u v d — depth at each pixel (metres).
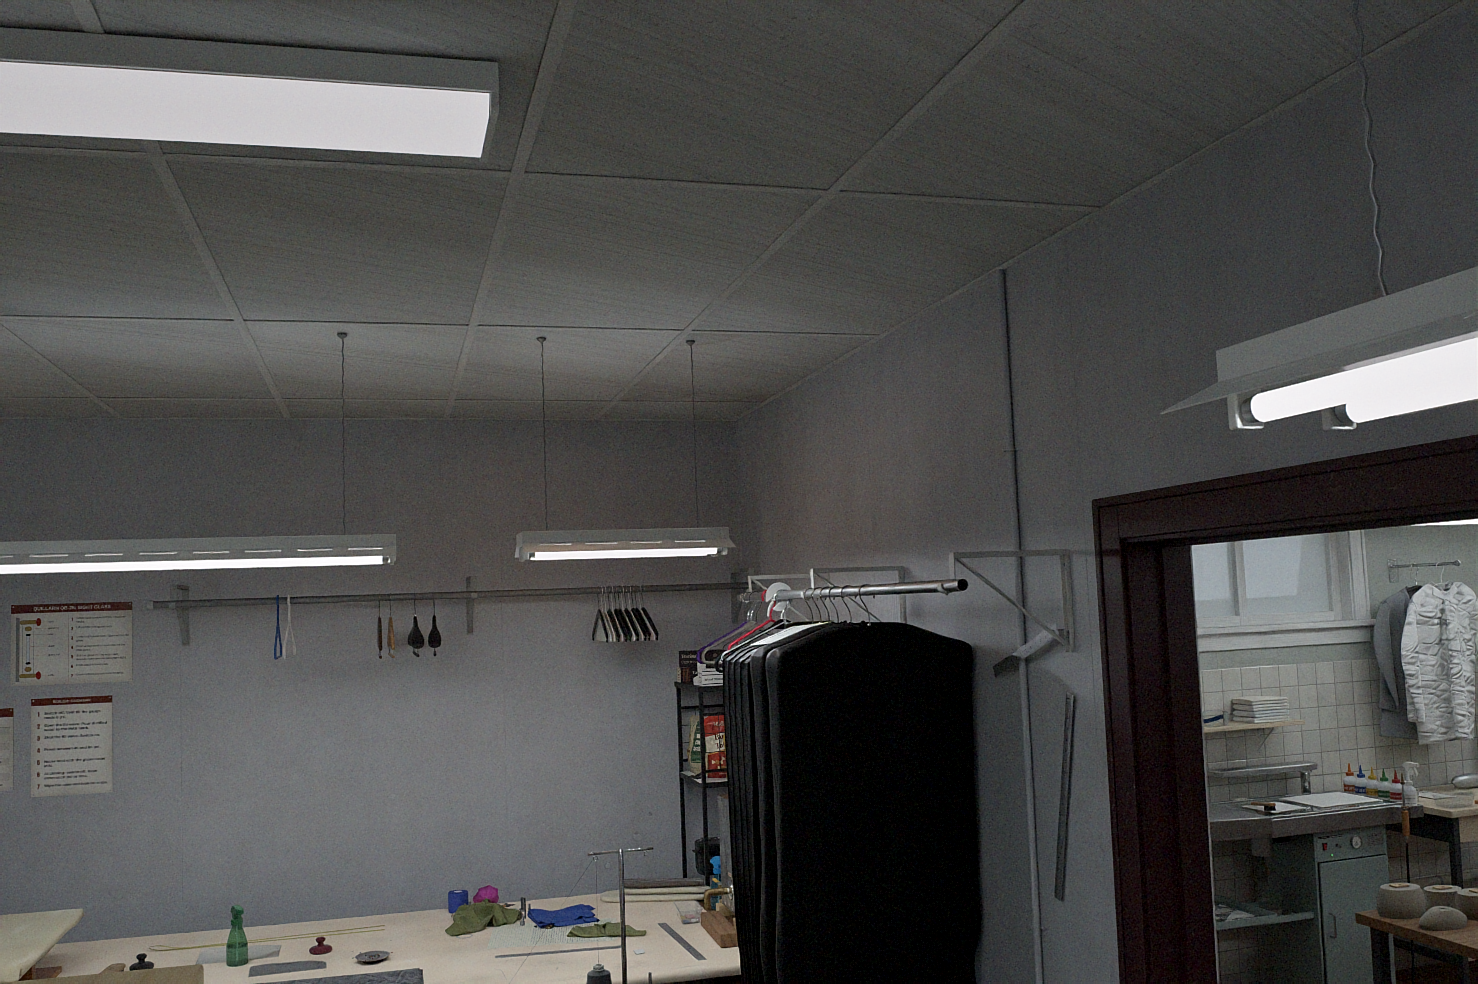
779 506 4.760
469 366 3.965
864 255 2.860
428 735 4.865
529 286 3.018
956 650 3.140
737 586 4.946
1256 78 1.927
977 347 3.150
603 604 5.106
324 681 4.778
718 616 5.235
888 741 3.023
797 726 2.921
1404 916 3.910
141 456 4.671
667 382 4.387
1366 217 1.884
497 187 2.304
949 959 3.113
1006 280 2.997
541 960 3.771
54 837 4.466
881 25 1.708
